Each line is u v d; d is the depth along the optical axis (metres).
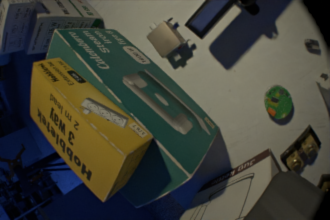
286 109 0.206
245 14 0.212
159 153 0.198
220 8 0.182
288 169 0.227
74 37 0.249
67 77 0.213
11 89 3.180
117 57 0.271
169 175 0.200
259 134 0.262
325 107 0.169
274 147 0.249
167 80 0.307
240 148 0.289
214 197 0.261
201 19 0.201
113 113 0.196
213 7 0.186
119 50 0.291
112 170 0.175
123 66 0.261
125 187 0.254
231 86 0.268
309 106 0.192
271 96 0.217
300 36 0.167
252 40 0.222
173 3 0.270
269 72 0.223
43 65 0.214
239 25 0.225
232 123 0.286
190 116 0.268
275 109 0.218
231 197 0.221
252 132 0.268
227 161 0.310
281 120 0.231
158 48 0.287
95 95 0.208
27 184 1.277
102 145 0.171
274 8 0.177
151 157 0.206
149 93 0.249
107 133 0.170
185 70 0.305
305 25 0.152
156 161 0.204
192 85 0.307
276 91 0.210
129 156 0.165
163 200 1.539
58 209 1.255
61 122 0.204
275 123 0.239
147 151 0.207
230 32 0.238
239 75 0.255
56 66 0.224
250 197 0.183
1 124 2.829
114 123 0.184
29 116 2.789
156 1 0.285
